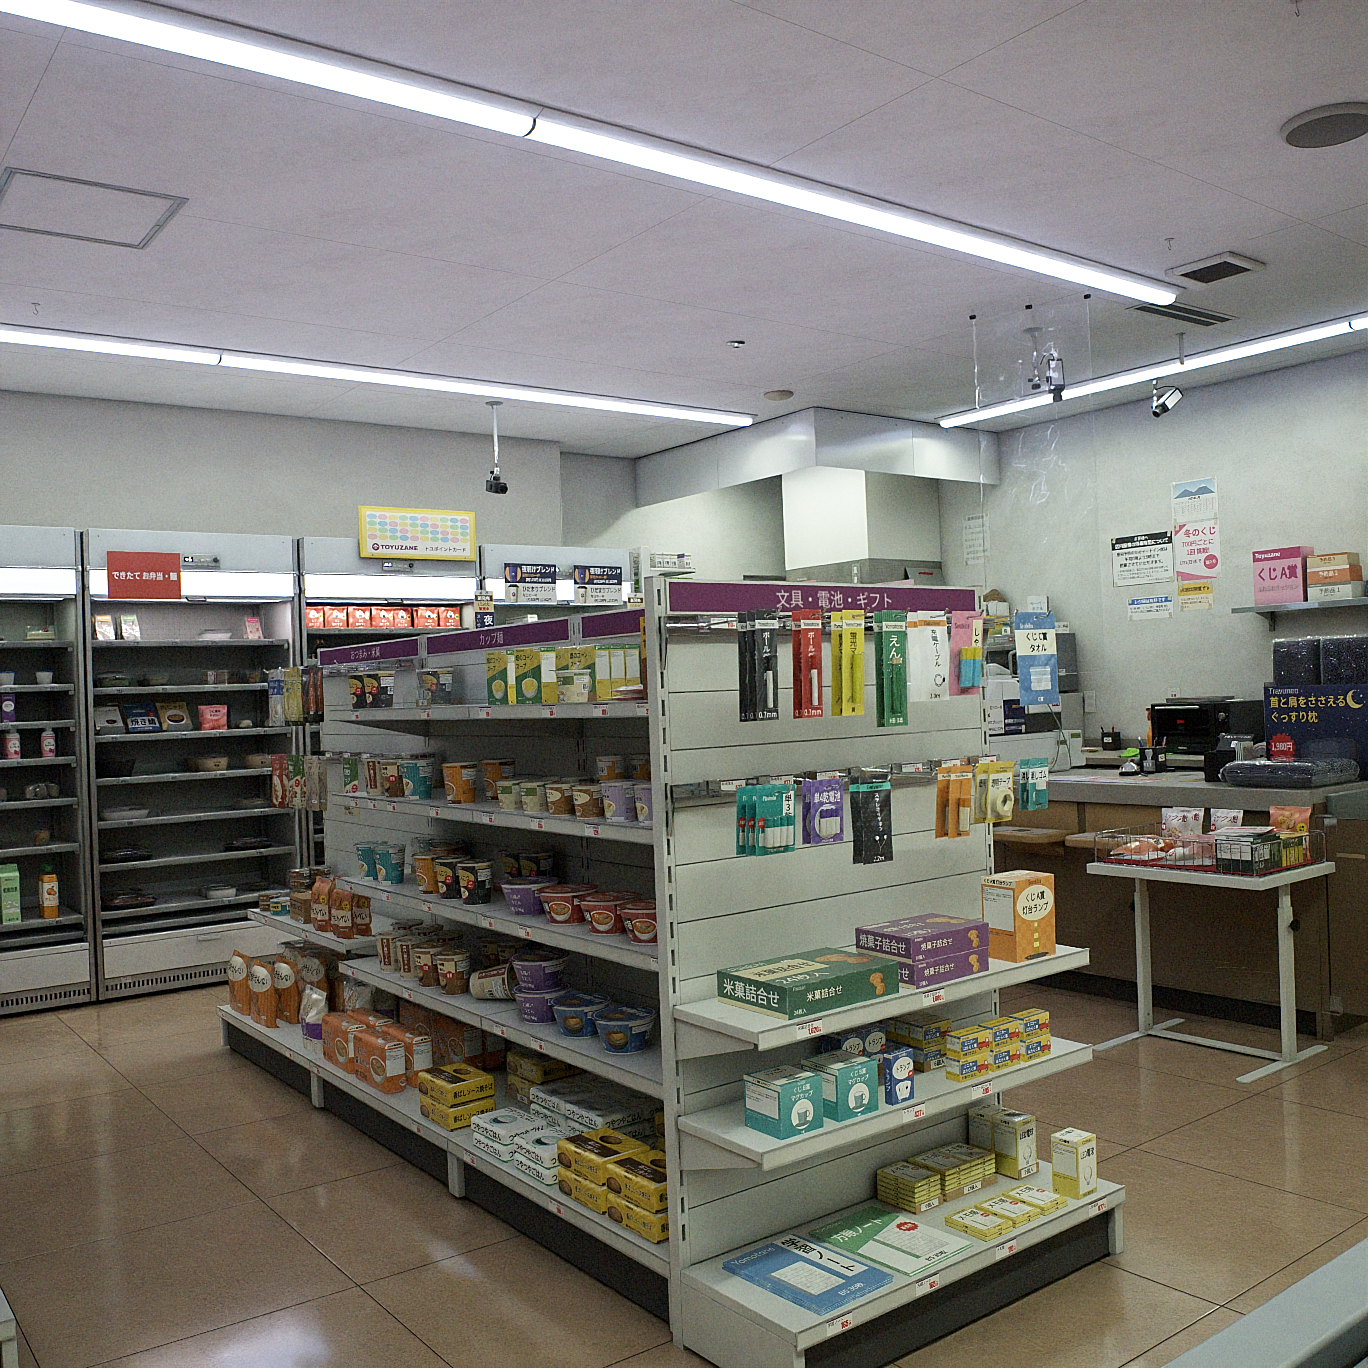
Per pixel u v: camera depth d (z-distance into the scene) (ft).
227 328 16.386
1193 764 19.877
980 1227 7.835
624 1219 8.148
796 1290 7.151
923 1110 7.685
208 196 12.095
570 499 25.865
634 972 10.306
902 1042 8.415
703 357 18.861
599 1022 8.982
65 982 16.852
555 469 24.640
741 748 7.977
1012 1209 8.082
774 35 9.530
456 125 10.842
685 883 7.684
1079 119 11.150
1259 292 16.468
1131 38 9.715
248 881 19.974
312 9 8.876
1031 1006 15.297
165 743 19.300
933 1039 8.311
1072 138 11.549
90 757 17.164
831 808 7.469
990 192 12.805
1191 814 13.846
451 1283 8.552
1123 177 12.500
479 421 22.611
